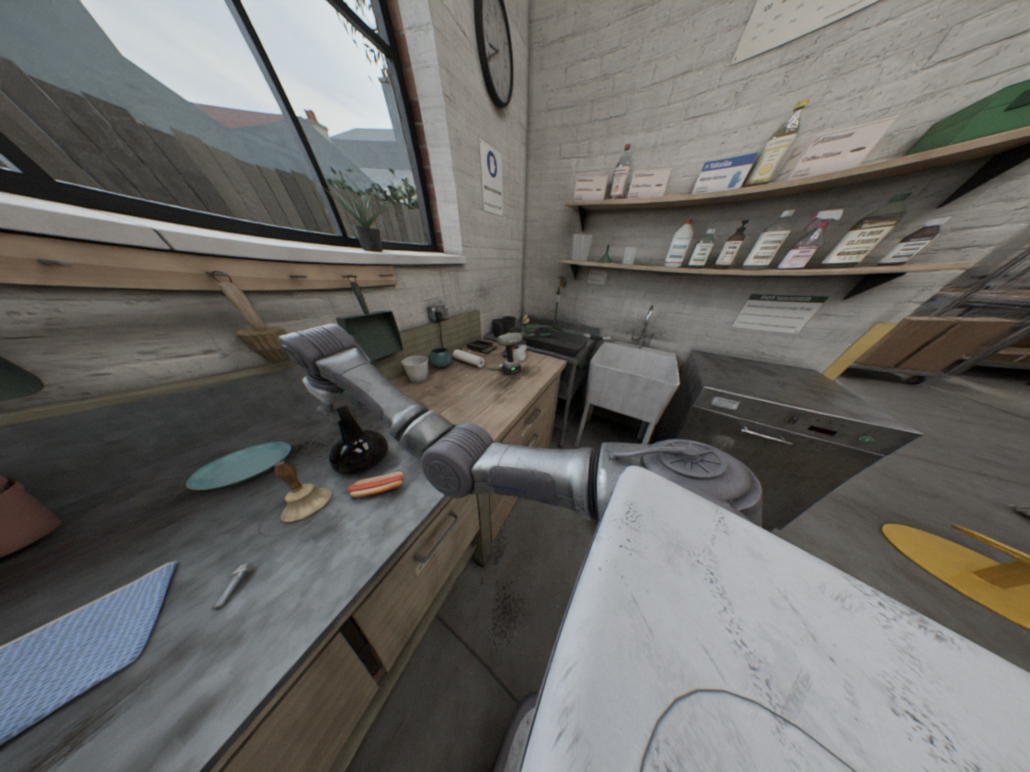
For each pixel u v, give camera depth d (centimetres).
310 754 59.4
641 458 27.6
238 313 76.4
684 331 176.5
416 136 125.8
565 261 171.9
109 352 66.0
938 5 112.2
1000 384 368.7
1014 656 134.4
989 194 120.6
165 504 66.3
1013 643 138.1
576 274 192.9
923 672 11.6
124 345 66.7
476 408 103.2
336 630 49.2
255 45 86.7
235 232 86.6
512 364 128.9
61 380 64.0
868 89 119.3
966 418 293.6
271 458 75.9
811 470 124.1
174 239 65.8
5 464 62.5
